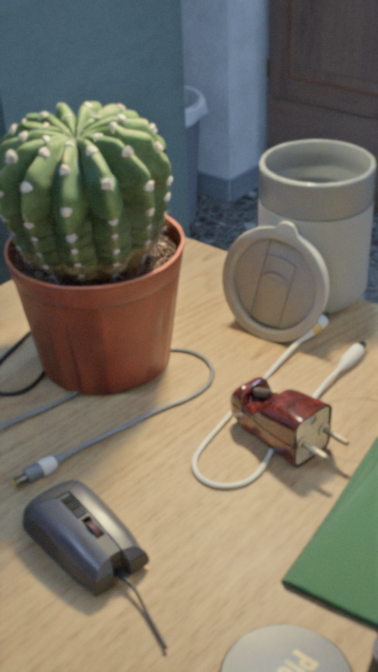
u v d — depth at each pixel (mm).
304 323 663
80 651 463
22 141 562
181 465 575
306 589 486
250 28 2657
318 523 530
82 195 542
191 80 2748
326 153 713
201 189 2906
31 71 1833
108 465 578
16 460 585
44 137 557
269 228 659
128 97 2075
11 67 1791
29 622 479
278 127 2791
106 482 565
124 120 570
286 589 491
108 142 549
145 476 568
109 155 550
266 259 672
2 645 468
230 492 553
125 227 560
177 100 2211
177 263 607
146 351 623
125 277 604
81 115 576
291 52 2652
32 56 1822
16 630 475
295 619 474
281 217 669
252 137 2847
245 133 2811
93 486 562
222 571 503
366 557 501
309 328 661
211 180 2861
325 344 679
